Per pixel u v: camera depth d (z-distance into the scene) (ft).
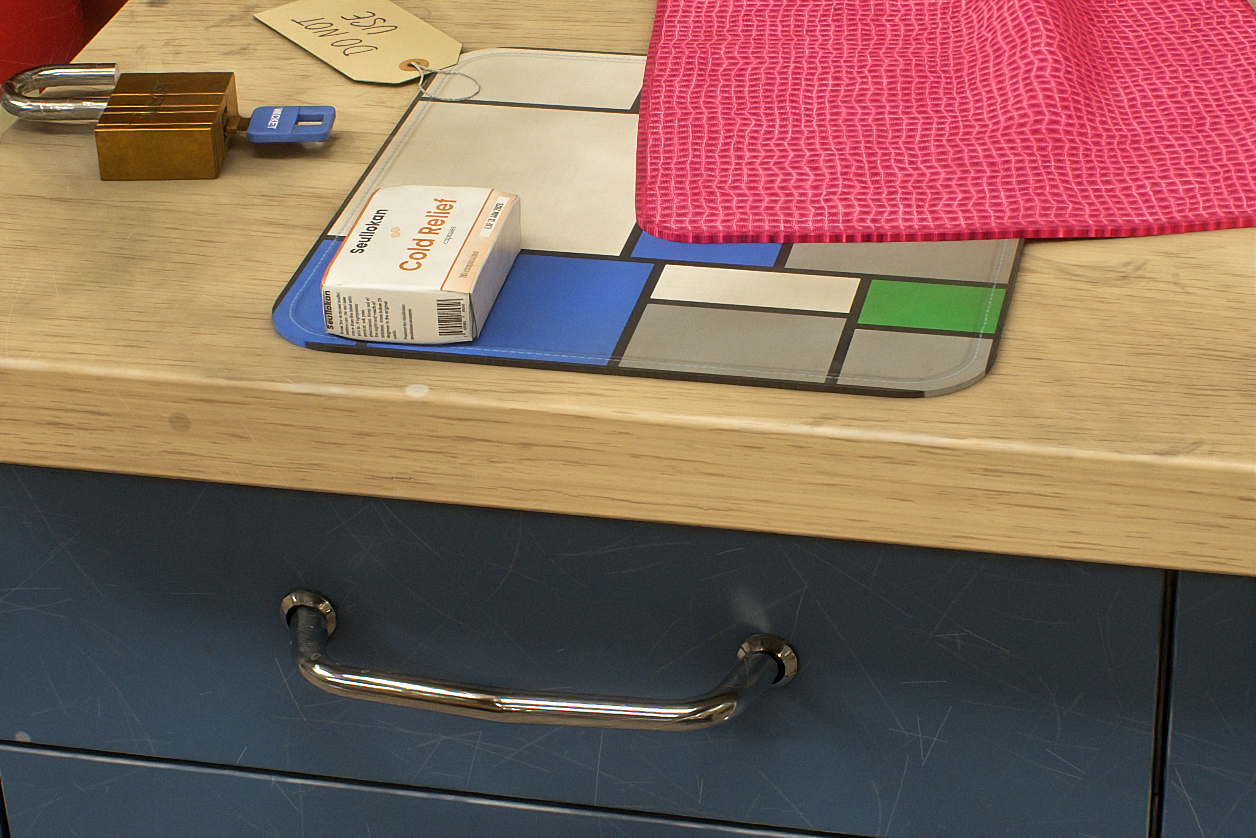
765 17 3.894
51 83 3.758
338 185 3.540
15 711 3.622
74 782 3.657
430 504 3.334
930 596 3.246
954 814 3.382
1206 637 3.193
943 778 3.361
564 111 3.674
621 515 3.124
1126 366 3.103
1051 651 3.246
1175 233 3.354
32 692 3.601
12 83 3.717
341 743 3.532
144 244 3.428
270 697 3.522
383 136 3.652
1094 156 3.497
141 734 3.595
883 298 3.232
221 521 3.411
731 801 3.444
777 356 3.132
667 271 3.304
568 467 3.109
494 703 3.262
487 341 3.184
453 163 3.560
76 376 3.193
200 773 3.604
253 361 3.183
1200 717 3.244
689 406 3.067
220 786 3.607
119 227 3.467
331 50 3.865
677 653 3.359
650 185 3.466
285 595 3.439
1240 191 3.413
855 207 3.397
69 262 3.396
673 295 3.256
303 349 3.201
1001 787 3.349
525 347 3.169
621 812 3.499
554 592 3.355
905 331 3.167
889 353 3.128
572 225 3.409
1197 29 3.809
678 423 3.054
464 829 3.555
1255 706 3.222
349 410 3.136
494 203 3.306
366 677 3.306
